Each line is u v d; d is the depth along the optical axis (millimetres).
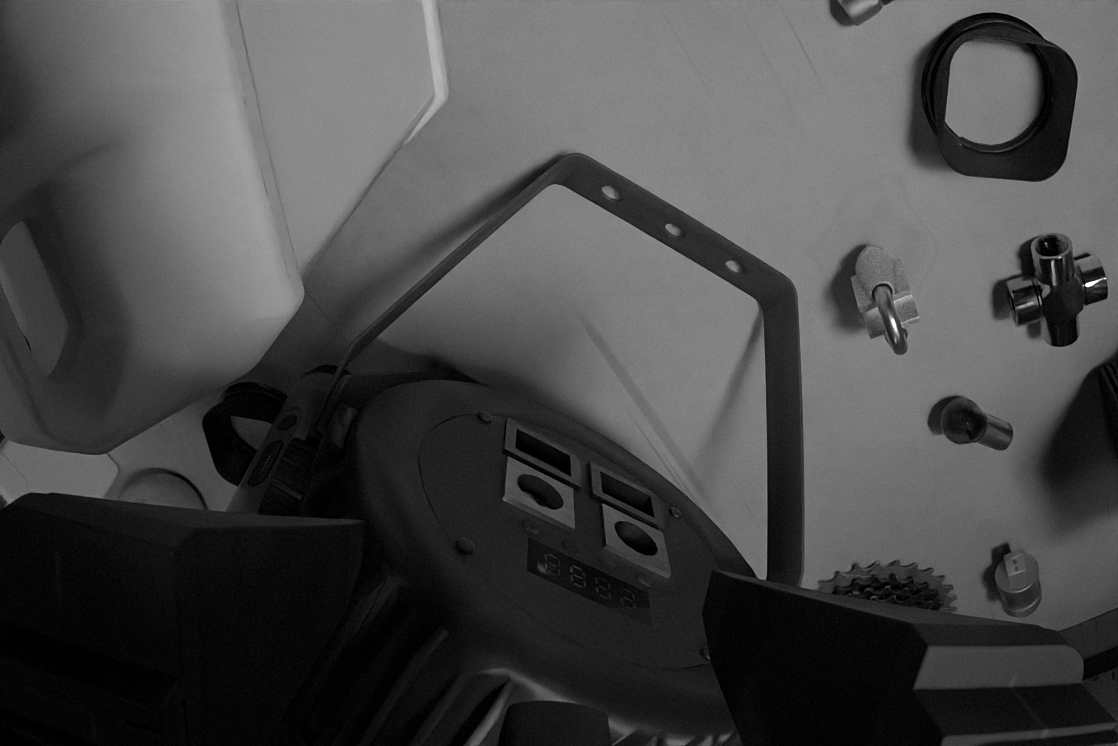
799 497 332
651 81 329
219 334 201
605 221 370
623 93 334
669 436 438
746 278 368
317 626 140
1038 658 90
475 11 321
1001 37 264
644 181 356
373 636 221
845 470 434
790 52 311
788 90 320
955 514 441
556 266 388
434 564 222
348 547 151
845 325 381
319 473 251
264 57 188
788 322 358
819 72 313
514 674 204
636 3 310
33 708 83
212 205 182
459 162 364
